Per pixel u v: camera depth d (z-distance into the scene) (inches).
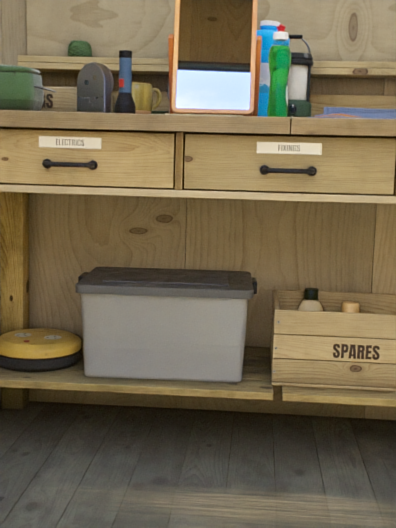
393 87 94.19
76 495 75.66
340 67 90.25
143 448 87.76
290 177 75.24
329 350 81.90
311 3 93.16
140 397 101.85
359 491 78.26
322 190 75.16
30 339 87.96
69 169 76.87
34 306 101.39
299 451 88.14
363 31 93.10
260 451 87.81
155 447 88.14
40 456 84.89
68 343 87.45
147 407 101.65
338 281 97.78
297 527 70.43
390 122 72.45
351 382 82.16
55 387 82.18
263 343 99.59
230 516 72.14
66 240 99.89
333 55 93.73
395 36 92.89
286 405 100.42
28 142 76.85
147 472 81.33
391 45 93.05
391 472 83.16
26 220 98.24
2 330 98.70
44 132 76.59
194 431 93.44
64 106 85.10
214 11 78.62
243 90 77.95
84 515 71.64
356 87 94.53
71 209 99.31
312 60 87.84
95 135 76.22
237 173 75.60
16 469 81.40
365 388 82.13
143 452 86.62
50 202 99.41
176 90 78.08
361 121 72.65
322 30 93.45
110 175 76.62
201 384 82.63
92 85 80.76
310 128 73.10
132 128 74.43
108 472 81.12
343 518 72.43
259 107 83.62
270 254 98.02
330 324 81.53
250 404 100.78
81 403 102.61
